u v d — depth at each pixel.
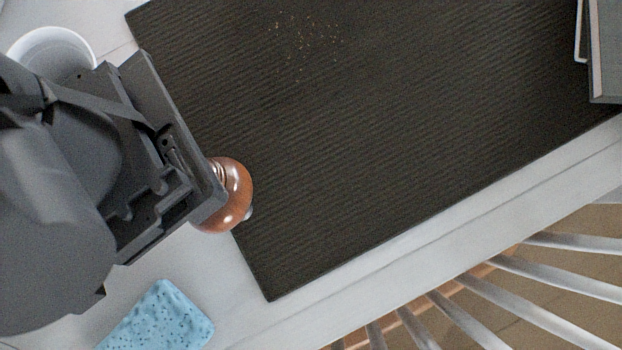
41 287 0.234
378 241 0.645
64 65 0.616
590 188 0.655
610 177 0.656
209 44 0.657
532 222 0.651
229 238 0.645
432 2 0.665
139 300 0.616
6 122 0.234
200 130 0.651
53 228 0.216
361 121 0.654
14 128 0.238
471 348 1.382
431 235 0.649
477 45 0.663
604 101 0.612
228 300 0.640
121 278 0.640
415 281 0.645
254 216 0.645
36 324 0.247
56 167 0.236
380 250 0.647
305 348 0.638
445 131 0.655
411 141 0.653
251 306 0.640
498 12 0.666
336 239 0.645
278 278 0.641
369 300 0.643
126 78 0.377
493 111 0.657
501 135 0.656
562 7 0.668
